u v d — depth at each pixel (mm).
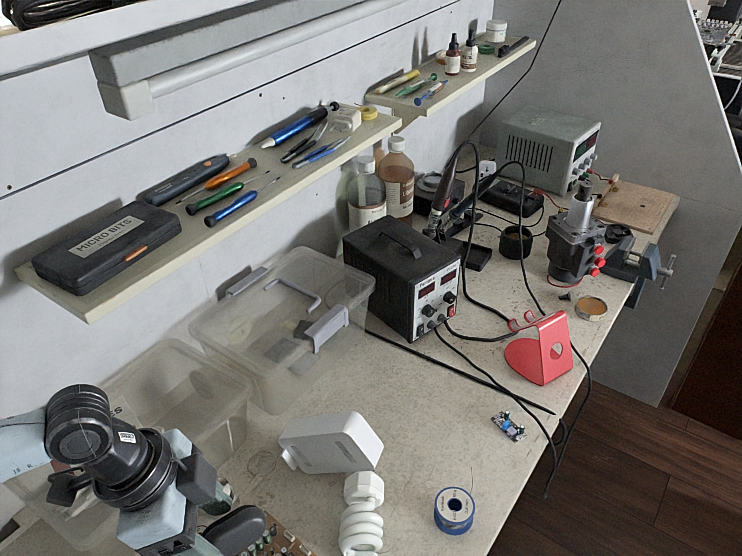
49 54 337
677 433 1781
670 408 1853
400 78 1186
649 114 1404
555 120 1475
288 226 1105
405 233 1091
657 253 1174
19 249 688
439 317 1073
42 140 665
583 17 1378
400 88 1179
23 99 633
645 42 1328
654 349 1747
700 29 1675
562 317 956
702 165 1394
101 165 737
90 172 728
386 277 1024
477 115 1654
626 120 1444
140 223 715
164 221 718
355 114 970
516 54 1349
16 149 645
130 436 474
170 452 501
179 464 506
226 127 888
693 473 1671
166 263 691
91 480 505
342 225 1264
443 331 1094
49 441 426
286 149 931
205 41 442
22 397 762
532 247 1304
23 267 692
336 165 907
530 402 947
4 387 736
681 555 1486
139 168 785
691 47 1279
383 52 1161
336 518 802
